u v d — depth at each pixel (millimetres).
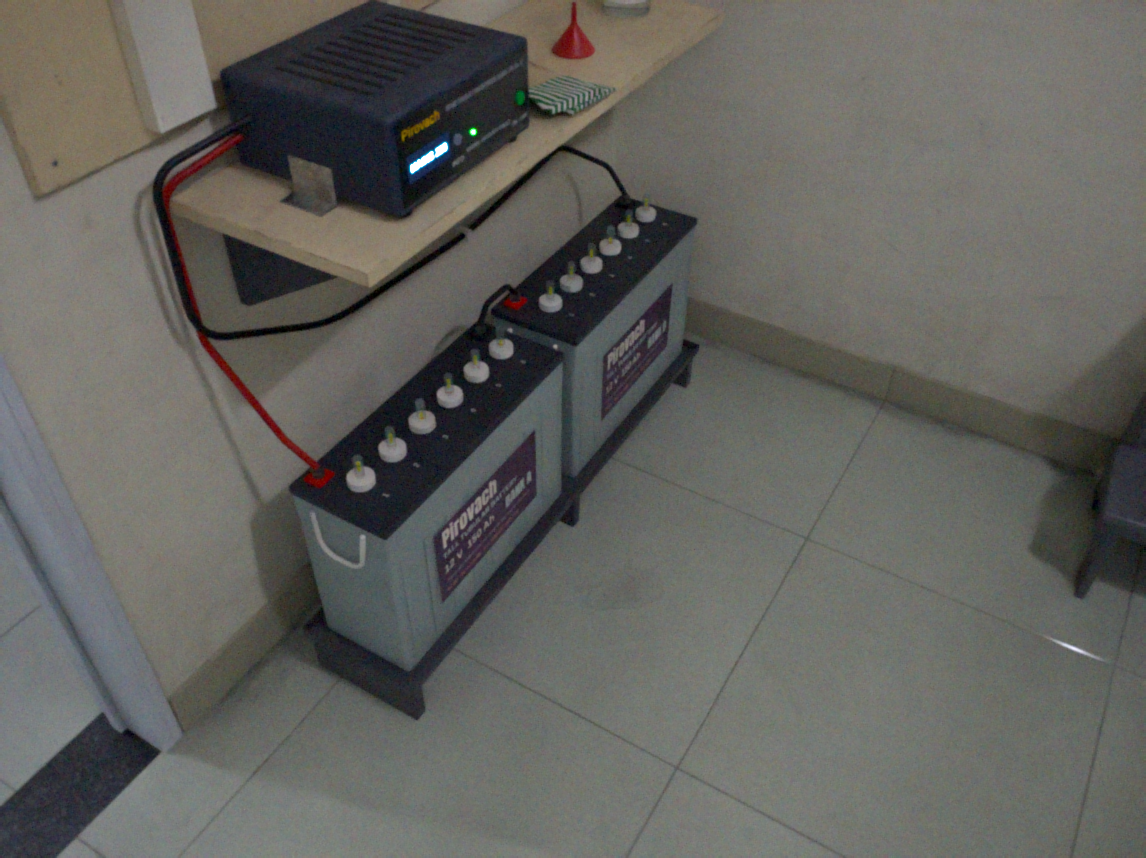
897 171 2051
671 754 1695
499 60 1284
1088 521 2102
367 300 1687
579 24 1733
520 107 1365
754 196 2260
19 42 1036
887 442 2278
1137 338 1994
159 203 1204
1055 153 1871
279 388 1620
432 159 1231
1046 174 1902
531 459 1806
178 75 1184
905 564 2011
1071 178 1882
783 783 1658
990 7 1785
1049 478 2197
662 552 2028
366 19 1363
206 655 1703
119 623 1480
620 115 2319
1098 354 2056
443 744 1705
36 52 1056
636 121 2306
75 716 1738
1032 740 1721
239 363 1517
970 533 2074
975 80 1870
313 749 1696
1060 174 1889
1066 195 1905
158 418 1413
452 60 1262
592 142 2264
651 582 1970
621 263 1980
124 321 1301
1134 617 1918
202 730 1720
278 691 1779
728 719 1746
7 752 1687
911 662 1837
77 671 1806
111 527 1410
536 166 2026
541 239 2217
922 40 1877
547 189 2160
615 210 2133
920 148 1999
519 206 2081
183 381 1430
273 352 1576
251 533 1691
